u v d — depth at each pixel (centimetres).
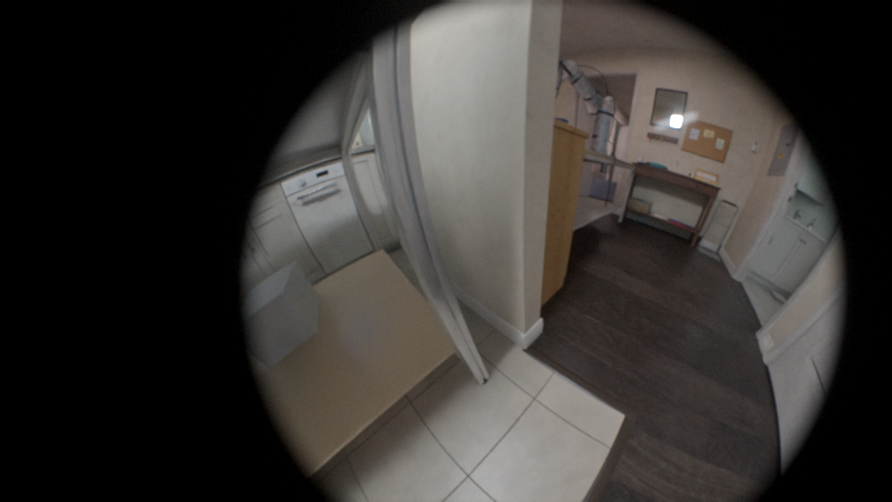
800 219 91.1
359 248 102.3
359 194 64.5
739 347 71.1
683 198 183.4
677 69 97.1
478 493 31.6
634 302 98.3
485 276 62.0
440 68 24.8
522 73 19.4
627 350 73.2
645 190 209.2
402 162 16.1
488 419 49.5
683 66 90.9
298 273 40.2
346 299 53.7
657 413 51.1
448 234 64.2
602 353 72.0
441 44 20.0
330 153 42.7
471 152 35.8
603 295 101.7
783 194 70.7
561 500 31.8
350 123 21.7
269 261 45.3
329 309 48.1
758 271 128.3
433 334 47.6
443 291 30.8
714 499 23.3
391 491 25.5
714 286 118.8
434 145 42.1
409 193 18.9
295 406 19.6
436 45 20.5
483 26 14.8
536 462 40.4
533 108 24.7
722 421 43.8
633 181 208.2
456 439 43.0
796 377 35.8
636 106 151.8
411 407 47.8
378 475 27.7
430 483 31.0
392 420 42.5
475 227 50.5
